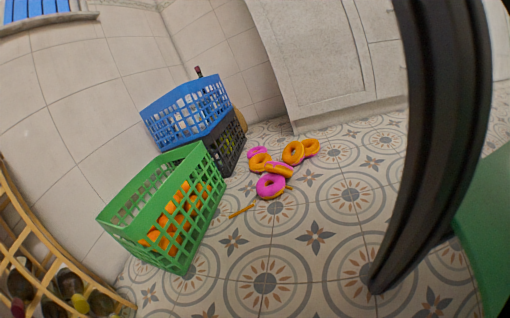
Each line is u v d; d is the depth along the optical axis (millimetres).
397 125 529
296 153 586
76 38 360
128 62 655
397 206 112
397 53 458
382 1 356
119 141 587
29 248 151
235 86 1133
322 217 382
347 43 521
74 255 295
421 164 77
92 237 384
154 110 621
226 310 261
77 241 325
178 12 882
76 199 368
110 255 422
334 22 489
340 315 178
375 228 285
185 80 1112
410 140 81
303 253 323
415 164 80
